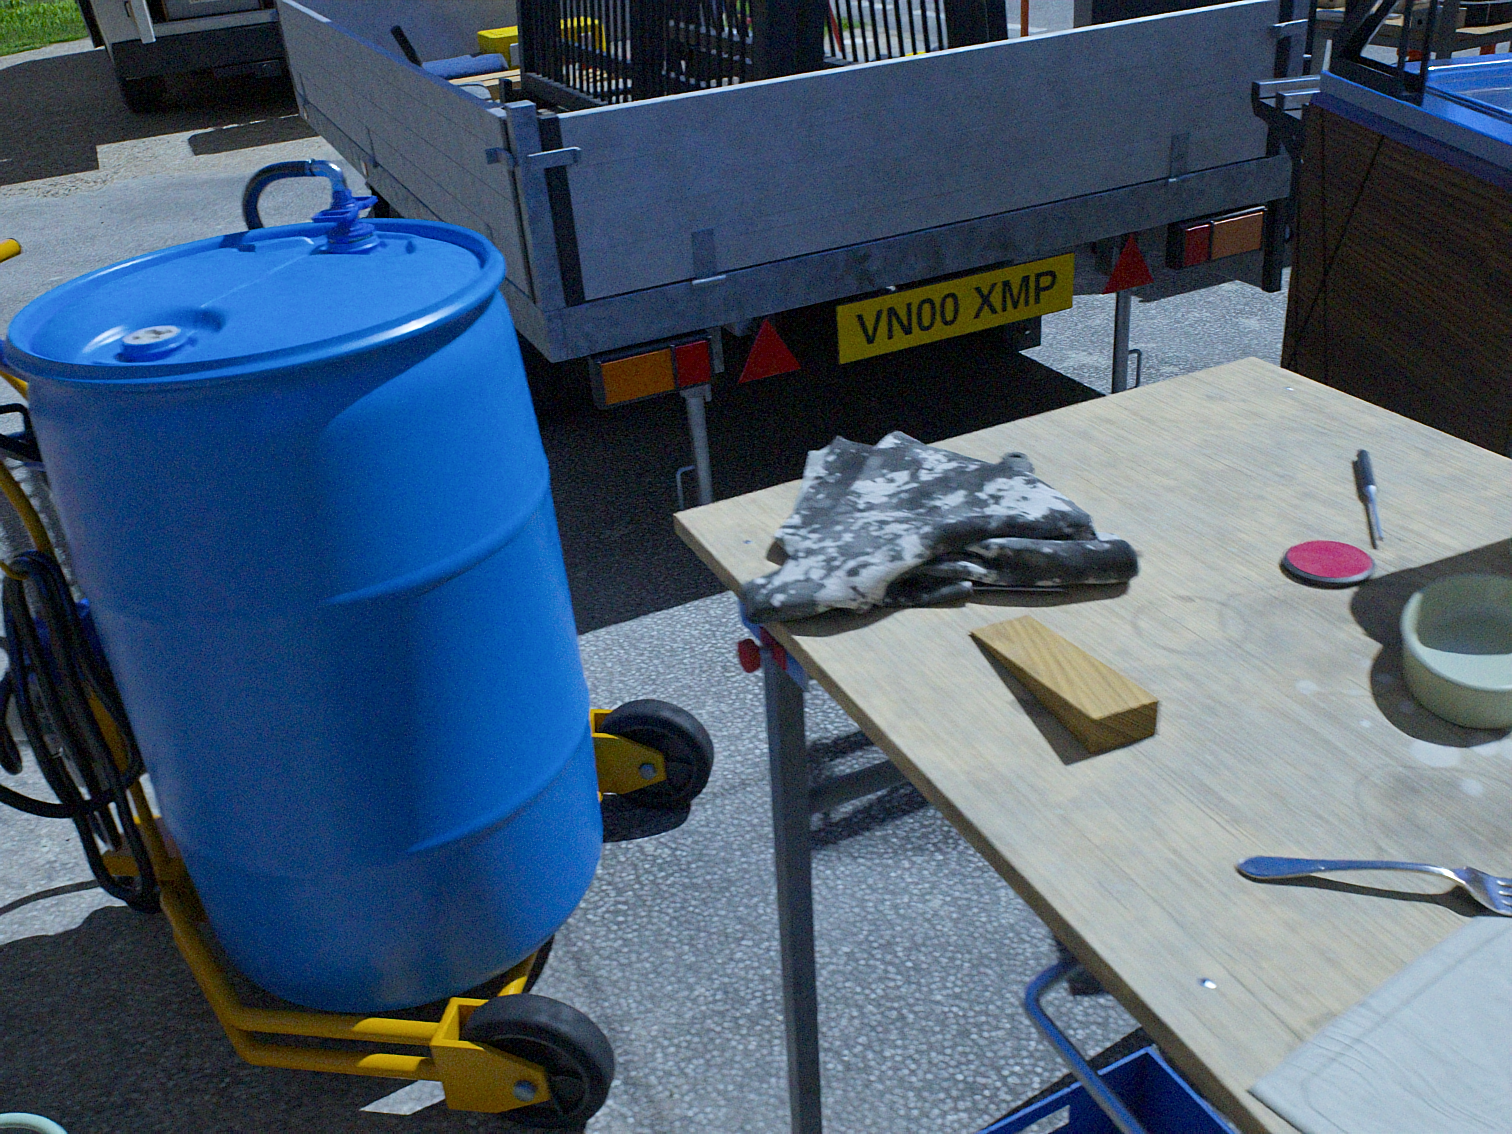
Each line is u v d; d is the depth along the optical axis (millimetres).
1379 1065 586
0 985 1841
